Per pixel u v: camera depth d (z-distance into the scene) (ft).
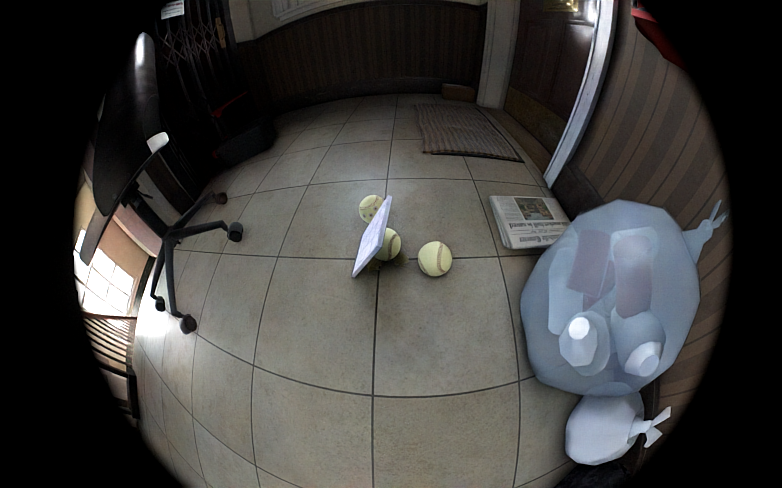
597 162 1.112
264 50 2.604
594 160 1.148
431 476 0.511
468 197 1.816
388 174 2.054
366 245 1.189
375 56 3.517
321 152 2.481
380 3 2.152
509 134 2.834
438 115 3.120
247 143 2.506
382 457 0.618
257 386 0.817
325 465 0.531
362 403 0.852
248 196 2.029
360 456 0.613
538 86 2.207
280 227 1.667
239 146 2.446
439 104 3.574
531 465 0.409
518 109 3.062
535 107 2.480
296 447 0.584
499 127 3.003
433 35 2.978
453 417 0.780
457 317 1.170
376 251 0.978
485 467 0.503
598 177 1.140
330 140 2.706
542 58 1.743
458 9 2.219
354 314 1.200
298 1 1.740
